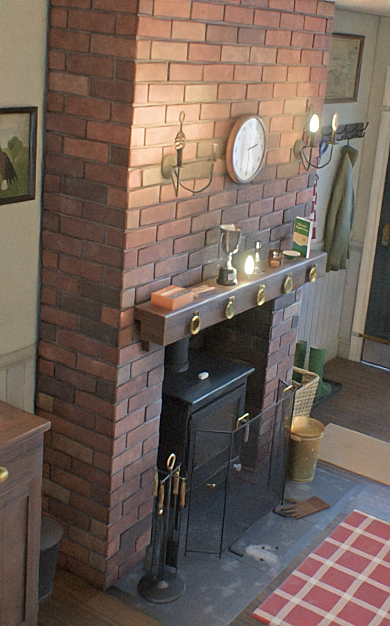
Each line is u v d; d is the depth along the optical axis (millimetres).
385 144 5745
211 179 3225
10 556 2906
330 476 4493
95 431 3330
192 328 3263
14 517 2880
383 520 4155
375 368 6056
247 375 4049
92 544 3445
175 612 3352
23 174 3159
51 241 3266
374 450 4838
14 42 3004
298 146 4024
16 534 2908
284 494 4276
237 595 3487
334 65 5199
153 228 3193
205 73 3267
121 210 3062
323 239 5625
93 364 3263
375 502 4309
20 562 2959
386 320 5986
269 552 3792
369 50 5603
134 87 2926
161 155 3149
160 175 3160
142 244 3156
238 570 3646
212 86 3329
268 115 3755
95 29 2970
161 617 3326
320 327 5900
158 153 3120
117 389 3221
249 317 4295
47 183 3224
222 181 3543
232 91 3458
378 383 5797
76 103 3079
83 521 3449
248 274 3667
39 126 3195
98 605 3367
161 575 3465
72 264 3230
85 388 3309
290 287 3921
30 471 2887
